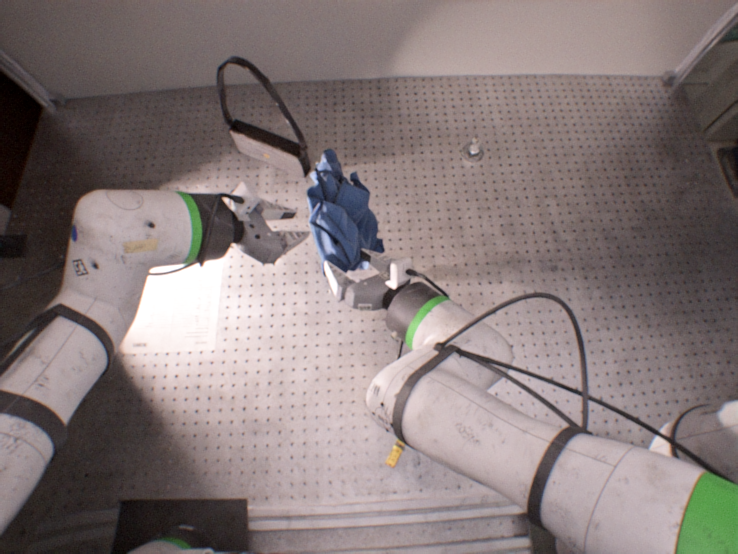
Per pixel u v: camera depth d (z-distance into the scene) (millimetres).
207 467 887
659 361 977
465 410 491
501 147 1189
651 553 323
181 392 943
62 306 511
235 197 632
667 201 1140
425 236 1088
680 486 338
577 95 1263
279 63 1202
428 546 815
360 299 743
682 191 1147
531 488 407
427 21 1105
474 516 825
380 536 845
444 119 1222
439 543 834
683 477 345
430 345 618
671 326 1008
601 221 1115
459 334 593
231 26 1078
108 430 909
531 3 1063
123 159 1164
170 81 1226
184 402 935
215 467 888
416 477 887
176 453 896
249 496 869
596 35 1158
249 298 1023
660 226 1106
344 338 990
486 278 1048
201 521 808
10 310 1004
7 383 430
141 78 1203
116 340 561
